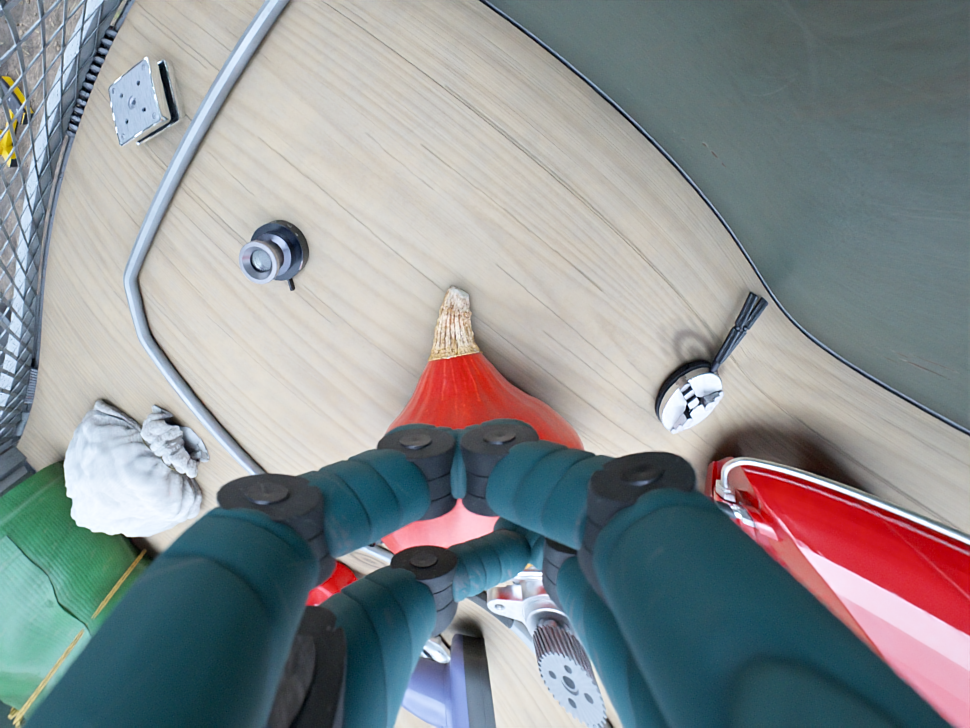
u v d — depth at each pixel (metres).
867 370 0.217
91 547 0.473
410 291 0.300
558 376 0.288
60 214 0.385
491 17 0.254
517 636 0.365
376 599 0.055
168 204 0.329
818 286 0.150
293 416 0.349
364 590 0.057
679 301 0.257
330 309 0.318
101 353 0.411
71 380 0.461
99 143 0.347
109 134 0.342
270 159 0.306
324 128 0.293
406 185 0.287
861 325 0.157
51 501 0.482
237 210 0.321
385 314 0.308
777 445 0.252
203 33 0.301
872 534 0.193
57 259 0.403
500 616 0.344
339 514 0.051
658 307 0.262
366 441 0.337
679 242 0.251
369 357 0.318
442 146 0.277
